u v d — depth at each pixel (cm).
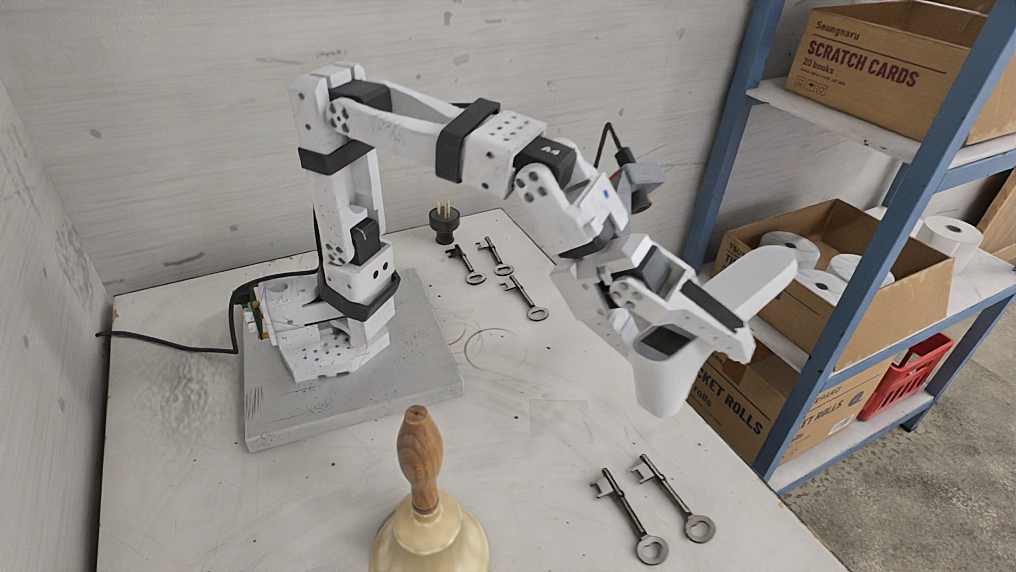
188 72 53.8
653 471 44.0
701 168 99.1
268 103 58.8
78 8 47.4
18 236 42.5
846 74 78.6
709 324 32.0
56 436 39.6
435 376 49.5
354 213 41.5
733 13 82.6
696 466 45.4
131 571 36.8
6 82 47.8
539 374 52.6
